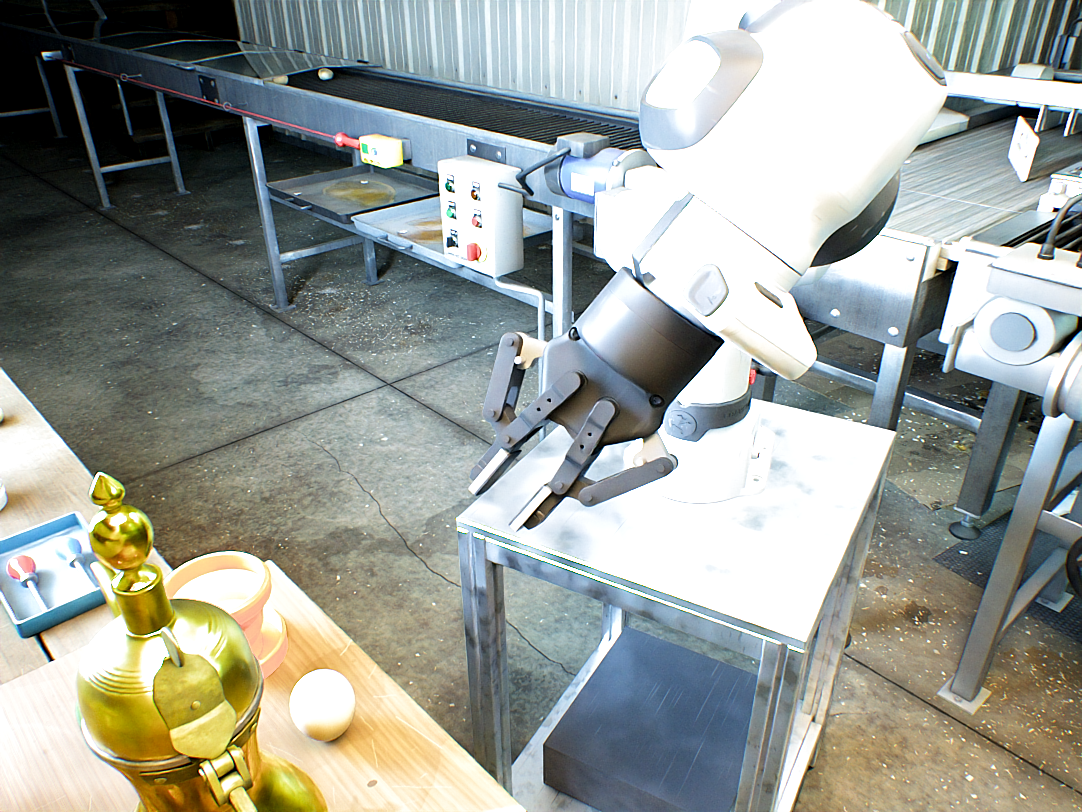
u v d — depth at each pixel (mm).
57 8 6272
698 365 483
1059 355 1219
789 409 1267
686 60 508
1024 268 1168
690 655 1478
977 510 2072
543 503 526
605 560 971
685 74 497
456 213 2154
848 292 1473
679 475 1060
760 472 1106
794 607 901
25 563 852
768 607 901
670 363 472
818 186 431
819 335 2565
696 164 479
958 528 2140
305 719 579
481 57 4376
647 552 983
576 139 1742
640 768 1281
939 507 2234
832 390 2804
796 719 1476
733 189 442
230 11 6130
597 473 1126
